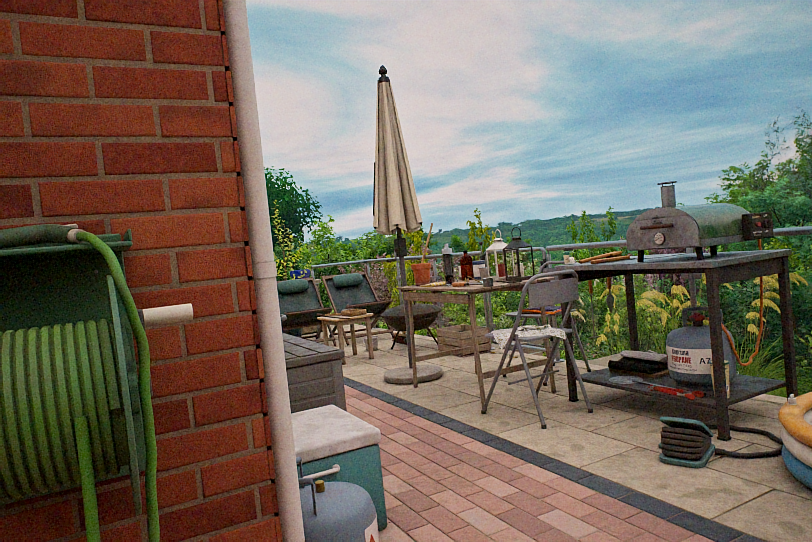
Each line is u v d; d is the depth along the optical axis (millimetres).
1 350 813
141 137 1179
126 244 994
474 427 3157
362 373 4856
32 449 788
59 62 1114
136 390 917
